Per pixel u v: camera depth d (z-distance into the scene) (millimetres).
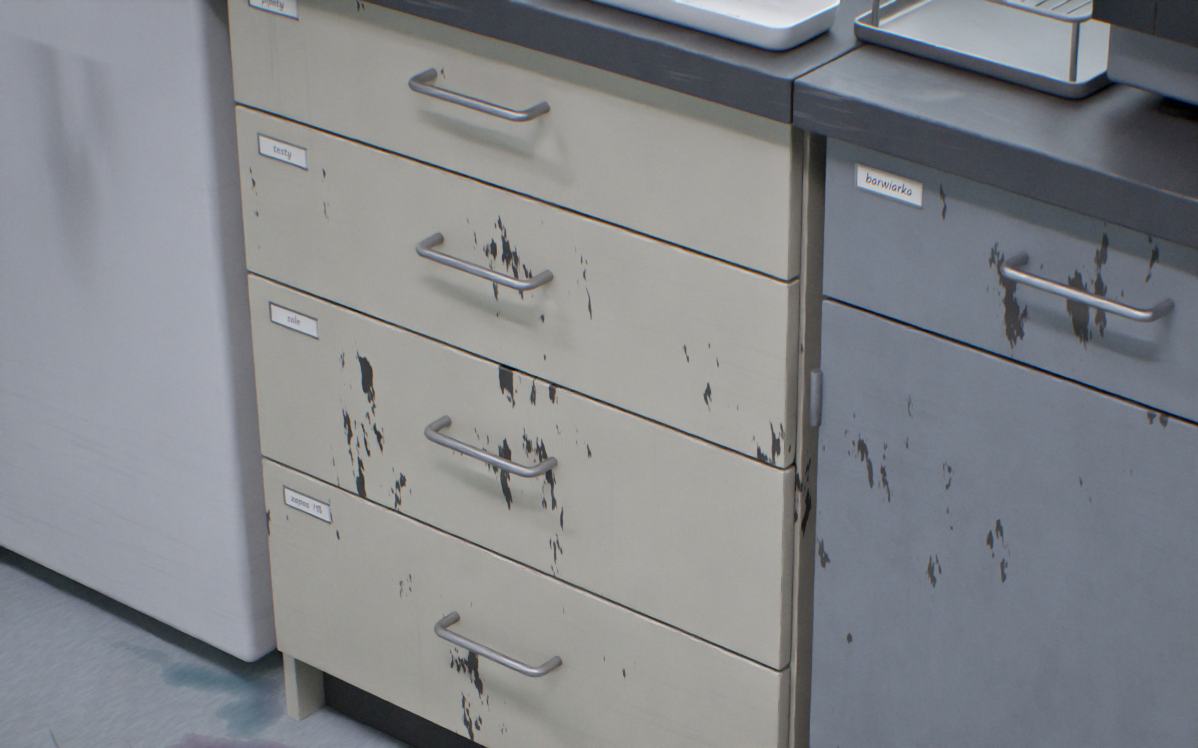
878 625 2591
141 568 3281
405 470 2894
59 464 3293
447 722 3027
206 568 3204
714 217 2498
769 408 2557
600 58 2463
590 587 2802
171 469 3165
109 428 3203
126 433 3188
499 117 2551
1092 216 2226
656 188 2524
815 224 2474
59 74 2990
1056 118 2284
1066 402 2353
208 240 2959
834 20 2428
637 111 2498
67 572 3377
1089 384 2331
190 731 3206
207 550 3189
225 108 2896
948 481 2467
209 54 2851
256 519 3154
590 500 2748
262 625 3224
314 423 2949
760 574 2653
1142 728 2454
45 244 3131
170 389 3105
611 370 2656
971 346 2395
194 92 2872
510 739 2976
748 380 2557
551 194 2604
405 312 2792
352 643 3068
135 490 3223
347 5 2657
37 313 3194
